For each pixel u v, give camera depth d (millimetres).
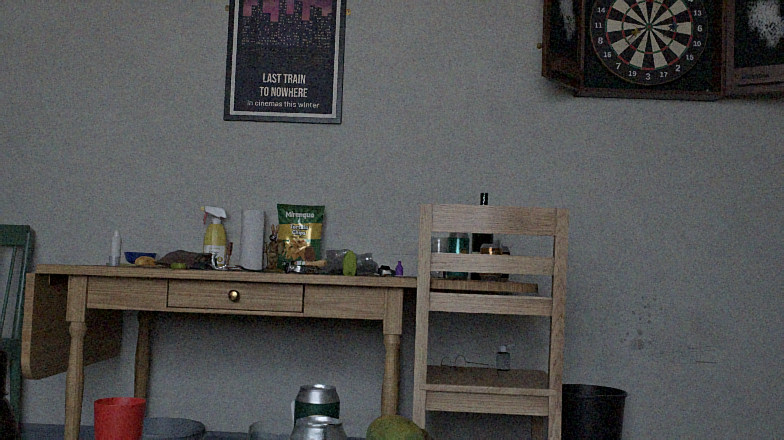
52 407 3105
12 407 2966
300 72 3150
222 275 2337
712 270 3083
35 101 3178
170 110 3164
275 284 2391
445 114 3140
